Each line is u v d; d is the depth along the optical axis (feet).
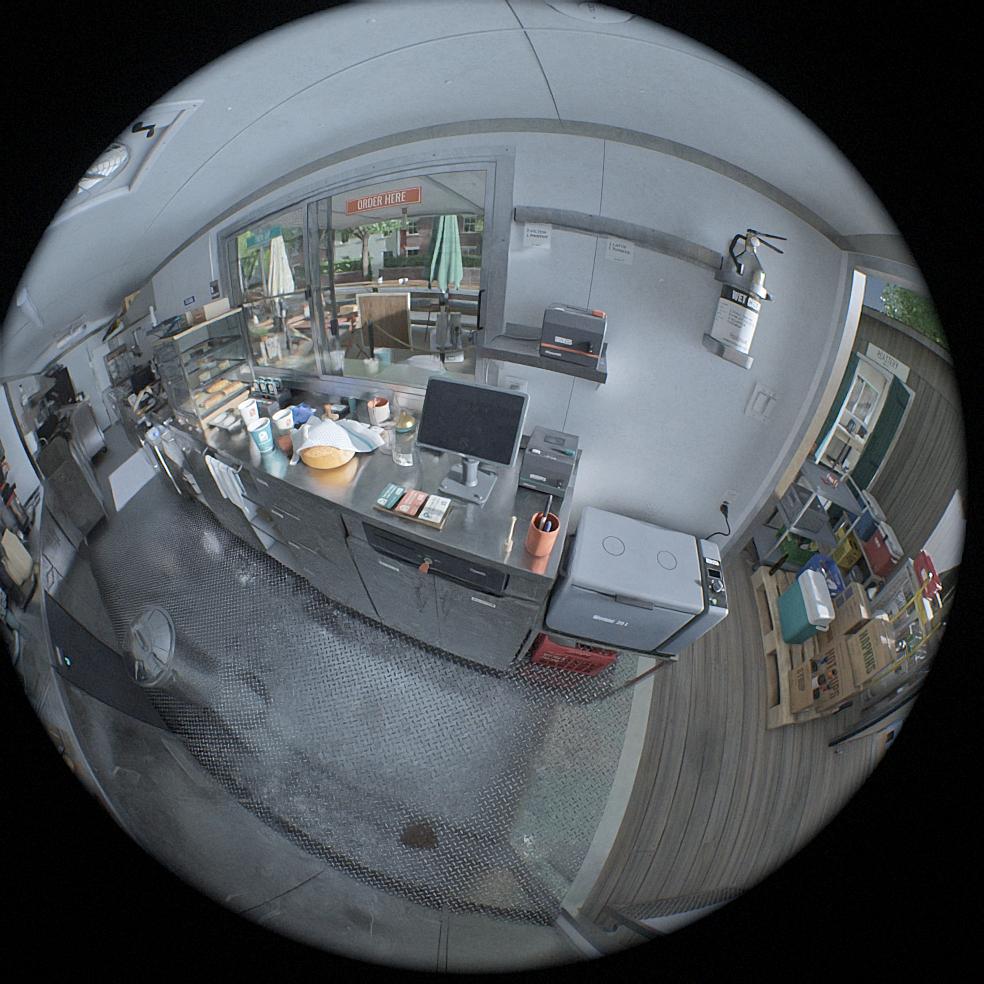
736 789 1.826
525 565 2.311
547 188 1.795
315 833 1.806
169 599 4.177
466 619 3.200
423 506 2.702
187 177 1.025
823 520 3.978
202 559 5.142
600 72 0.485
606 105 0.865
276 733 2.971
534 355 2.275
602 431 3.094
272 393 4.081
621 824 2.053
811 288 1.173
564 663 4.281
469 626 3.298
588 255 2.091
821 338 1.373
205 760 2.099
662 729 3.222
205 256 3.183
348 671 4.043
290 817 1.904
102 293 2.649
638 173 1.398
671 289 1.973
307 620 4.616
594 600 2.831
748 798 1.534
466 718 3.647
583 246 2.054
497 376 3.153
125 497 6.114
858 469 4.512
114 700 1.261
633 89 0.556
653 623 2.753
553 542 2.325
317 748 2.963
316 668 3.984
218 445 3.358
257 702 3.277
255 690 3.425
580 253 2.105
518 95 0.979
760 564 5.249
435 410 2.548
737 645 4.121
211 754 2.242
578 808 2.421
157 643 2.256
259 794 2.040
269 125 0.892
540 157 1.597
